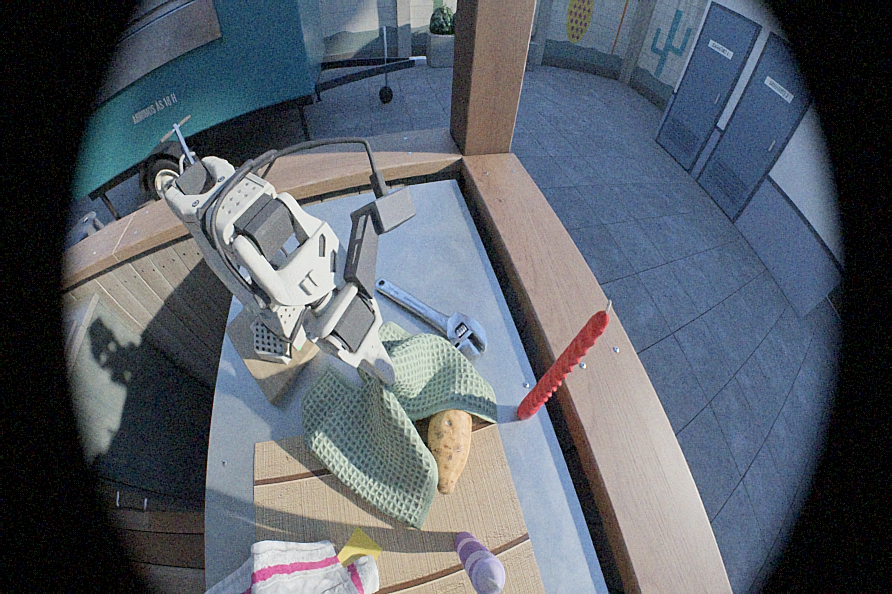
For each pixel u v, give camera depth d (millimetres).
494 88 526
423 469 247
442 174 660
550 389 248
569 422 331
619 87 5506
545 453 305
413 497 251
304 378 333
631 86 5818
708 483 1051
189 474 691
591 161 2821
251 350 327
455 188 581
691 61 2630
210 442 265
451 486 255
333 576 193
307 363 341
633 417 311
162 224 452
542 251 466
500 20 427
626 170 2843
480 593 115
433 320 386
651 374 1428
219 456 259
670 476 266
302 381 330
